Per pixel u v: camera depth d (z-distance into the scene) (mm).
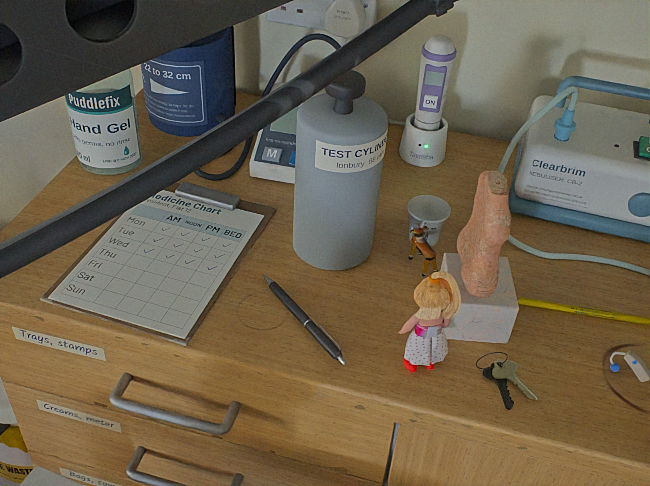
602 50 890
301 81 192
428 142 897
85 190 844
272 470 787
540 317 724
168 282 728
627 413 638
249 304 716
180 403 753
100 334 687
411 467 715
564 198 812
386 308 722
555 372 670
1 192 1348
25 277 729
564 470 654
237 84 1062
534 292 751
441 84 851
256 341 680
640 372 653
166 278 732
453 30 925
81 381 778
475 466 686
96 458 878
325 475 765
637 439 618
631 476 610
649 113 924
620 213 802
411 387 648
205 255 762
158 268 743
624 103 925
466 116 996
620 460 603
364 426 693
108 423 817
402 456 707
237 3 175
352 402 649
